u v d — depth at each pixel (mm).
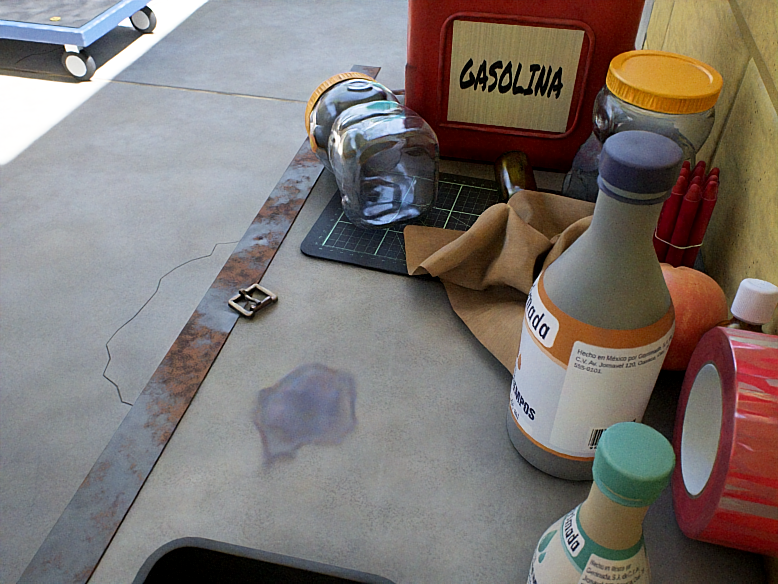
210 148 1835
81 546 419
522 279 528
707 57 761
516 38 663
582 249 379
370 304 588
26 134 1880
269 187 1694
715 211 642
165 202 1640
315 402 506
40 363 1246
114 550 418
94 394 1192
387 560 415
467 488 452
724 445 365
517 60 676
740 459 352
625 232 357
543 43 661
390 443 479
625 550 331
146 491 449
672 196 559
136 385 1208
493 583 405
